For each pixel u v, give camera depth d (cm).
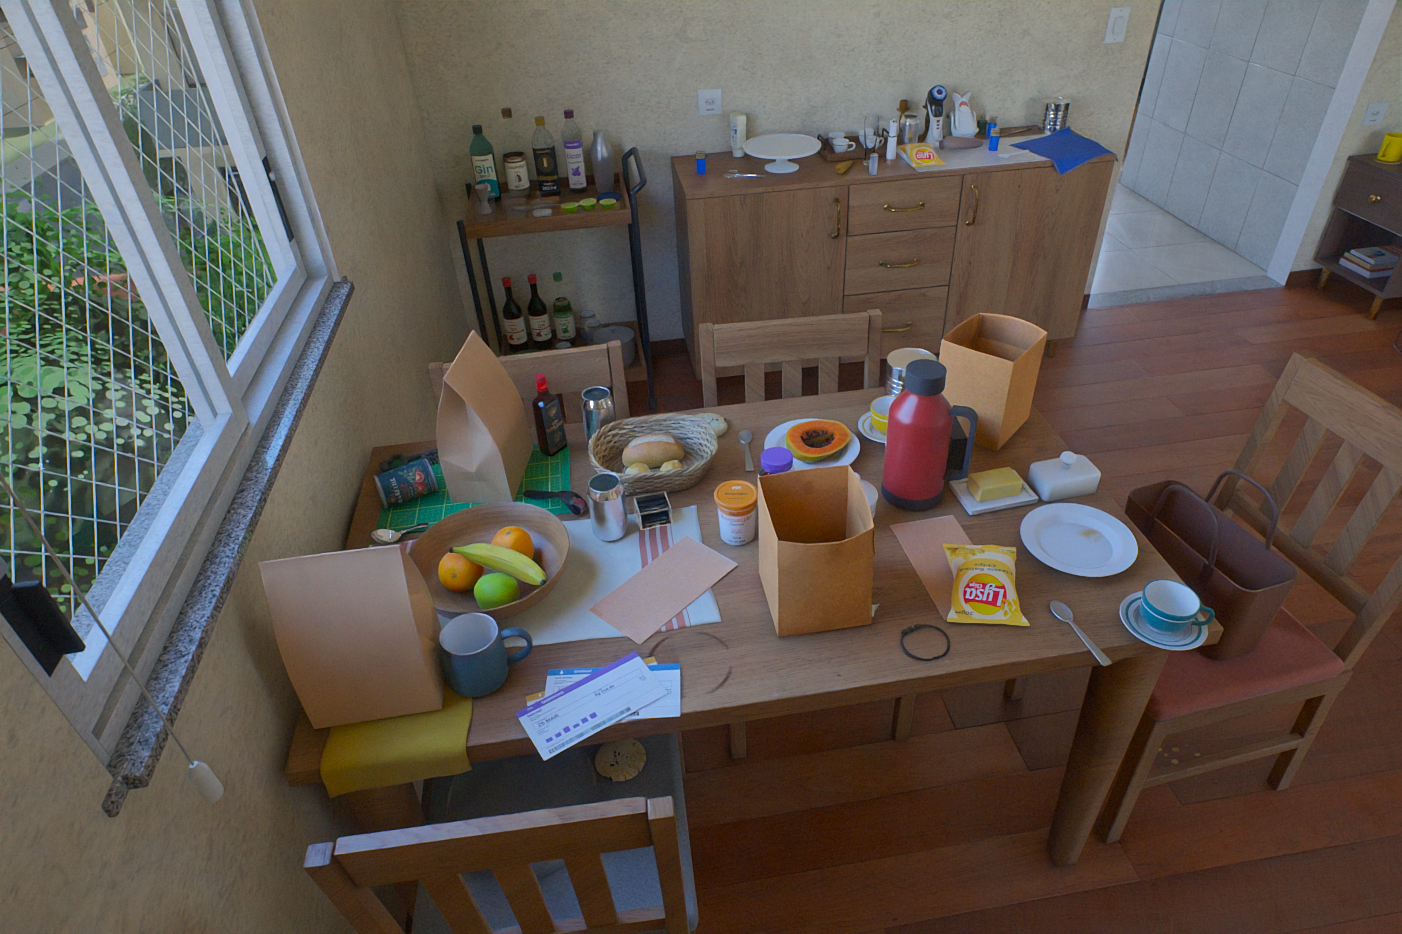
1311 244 384.6
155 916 89.6
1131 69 326.1
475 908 110.1
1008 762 202.1
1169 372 338.8
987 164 296.2
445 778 151.6
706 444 173.3
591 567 150.2
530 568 139.9
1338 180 368.0
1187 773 177.5
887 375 183.6
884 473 159.8
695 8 290.5
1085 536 151.1
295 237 172.1
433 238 292.4
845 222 298.5
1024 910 174.6
